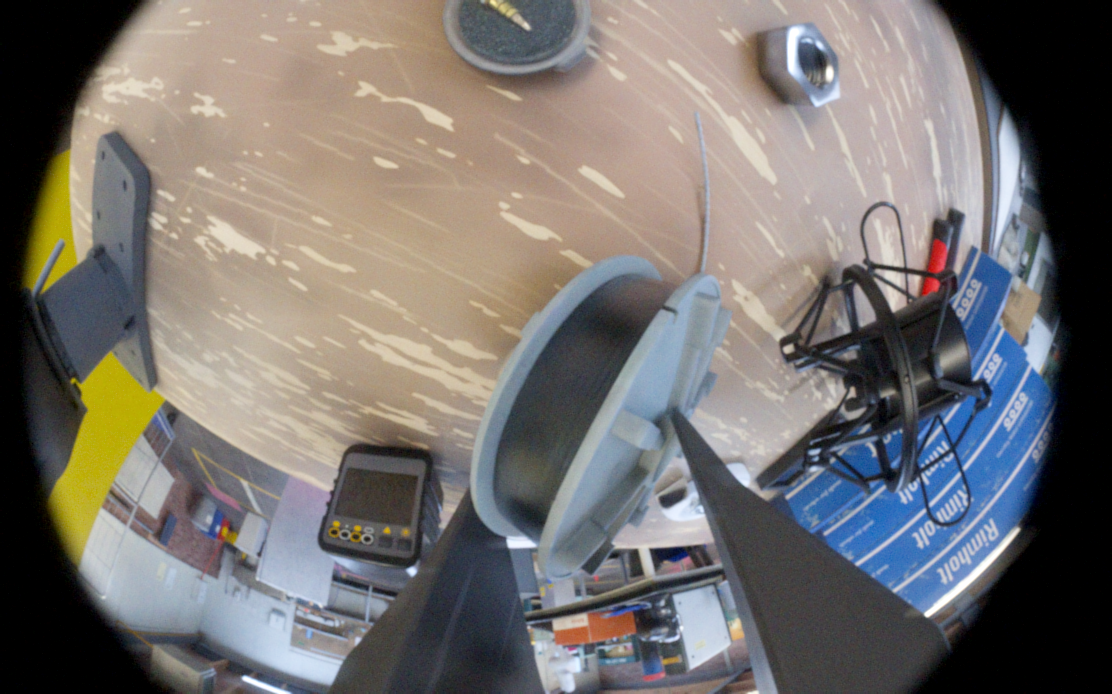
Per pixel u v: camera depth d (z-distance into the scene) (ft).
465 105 0.242
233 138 0.199
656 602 2.985
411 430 0.500
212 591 7.067
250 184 0.240
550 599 10.845
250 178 0.236
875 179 0.270
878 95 0.179
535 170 0.289
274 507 6.698
